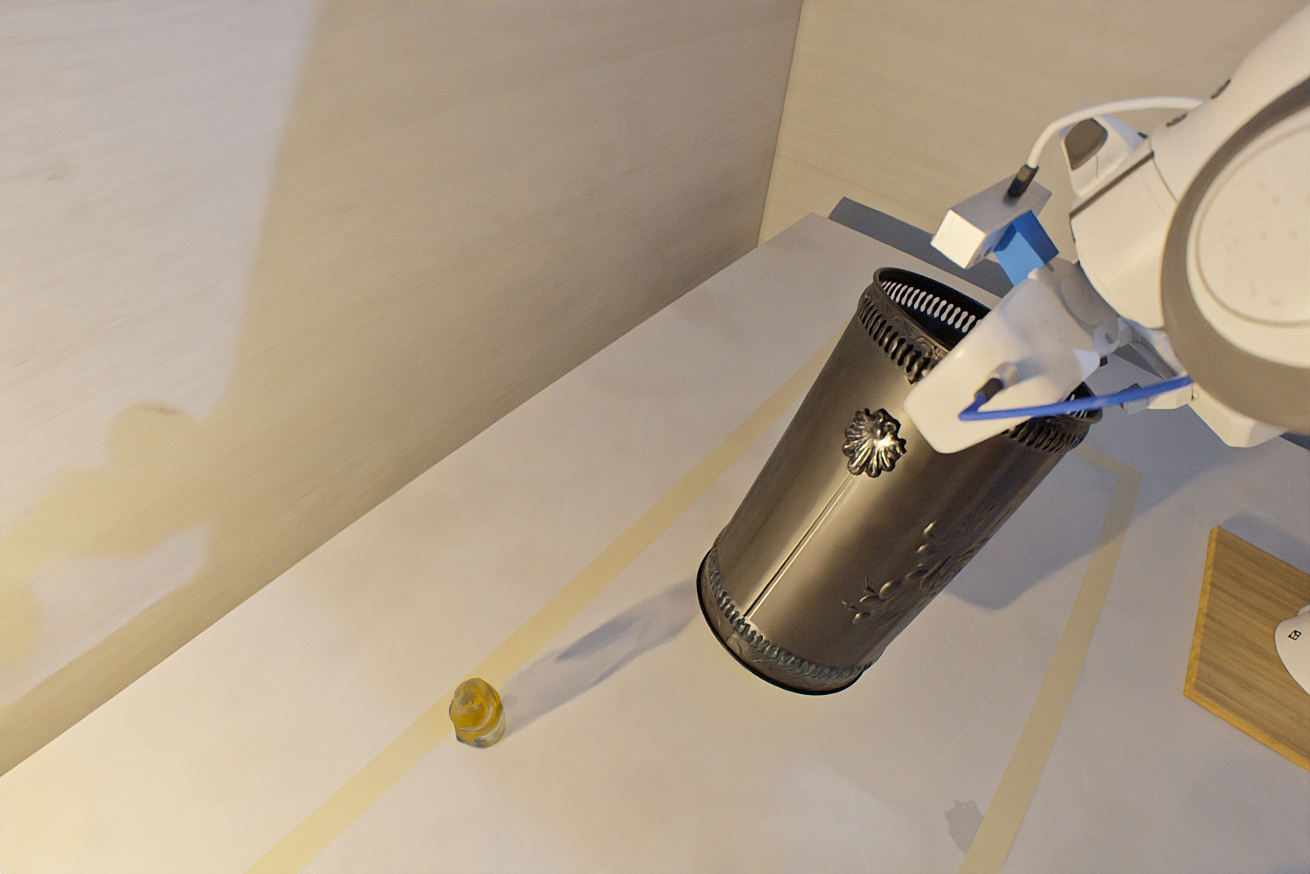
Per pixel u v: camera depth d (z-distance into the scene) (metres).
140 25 0.505
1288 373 0.137
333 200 0.757
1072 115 0.285
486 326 1.110
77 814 0.532
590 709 0.647
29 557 0.655
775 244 1.301
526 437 0.900
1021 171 0.313
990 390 0.264
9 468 0.597
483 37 0.793
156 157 0.571
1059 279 0.317
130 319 0.629
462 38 0.771
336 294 0.833
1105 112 0.278
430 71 0.763
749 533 0.572
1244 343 0.144
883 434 0.442
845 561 0.495
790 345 1.072
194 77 0.561
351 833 0.547
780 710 0.654
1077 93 1.101
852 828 0.573
